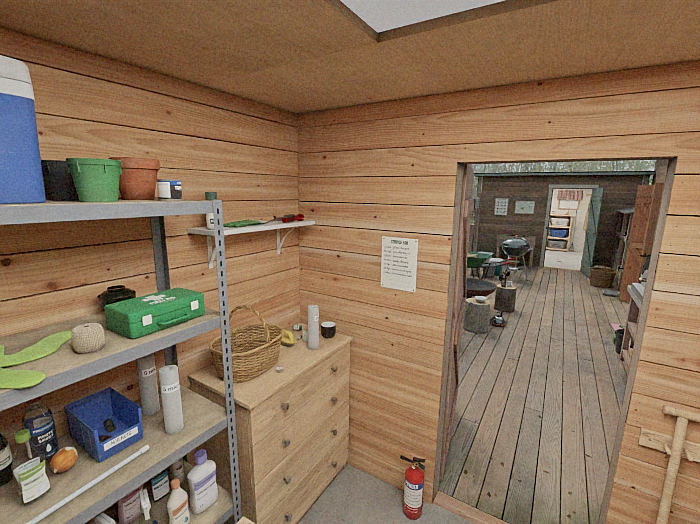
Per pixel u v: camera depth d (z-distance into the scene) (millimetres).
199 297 1241
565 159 1412
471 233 9537
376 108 1799
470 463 2336
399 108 1733
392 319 1955
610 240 7894
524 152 1471
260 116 1843
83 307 1244
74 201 989
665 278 1288
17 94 793
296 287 2269
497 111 1500
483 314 4466
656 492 1412
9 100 783
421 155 1713
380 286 1961
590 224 7781
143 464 1102
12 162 802
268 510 1613
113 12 900
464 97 1562
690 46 1045
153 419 1320
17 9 884
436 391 1879
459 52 1133
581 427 2709
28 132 821
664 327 1313
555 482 2185
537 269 8510
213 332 1745
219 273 1233
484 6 900
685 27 928
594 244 7365
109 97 1236
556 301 5911
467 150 1593
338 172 1988
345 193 1986
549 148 1420
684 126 1193
